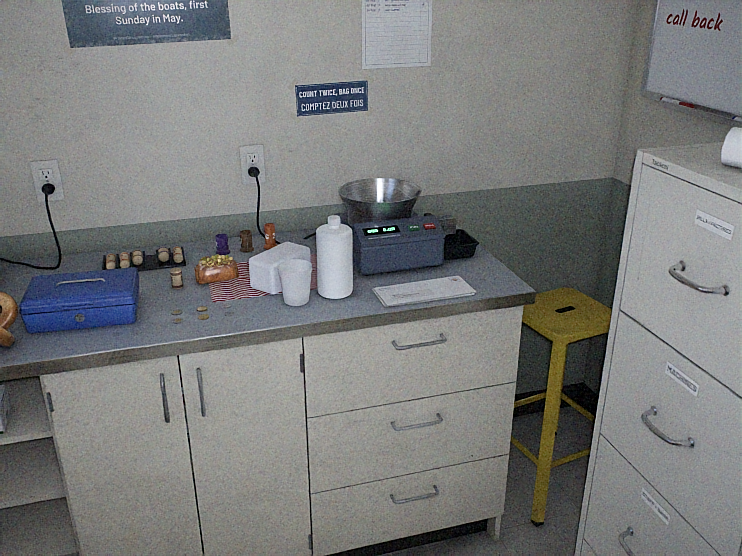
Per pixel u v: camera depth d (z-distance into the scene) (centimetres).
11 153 194.2
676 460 140.7
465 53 219.8
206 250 210.7
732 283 121.0
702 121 208.6
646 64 226.5
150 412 169.5
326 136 217.5
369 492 198.9
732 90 195.1
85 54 189.9
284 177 218.8
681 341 135.1
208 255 207.2
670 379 139.5
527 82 229.5
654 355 143.3
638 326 147.2
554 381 214.9
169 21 192.5
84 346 159.3
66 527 189.1
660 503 147.3
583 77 234.5
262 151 213.2
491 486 211.6
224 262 189.1
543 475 224.4
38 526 189.5
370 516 202.5
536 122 236.1
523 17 220.5
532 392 282.2
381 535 206.7
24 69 187.2
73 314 164.3
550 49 227.3
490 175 238.9
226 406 174.8
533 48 225.5
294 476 189.2
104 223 208.8
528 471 254.1
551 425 219.3
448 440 199.7
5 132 191.8
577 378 286.5
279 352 173.1
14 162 195.3
